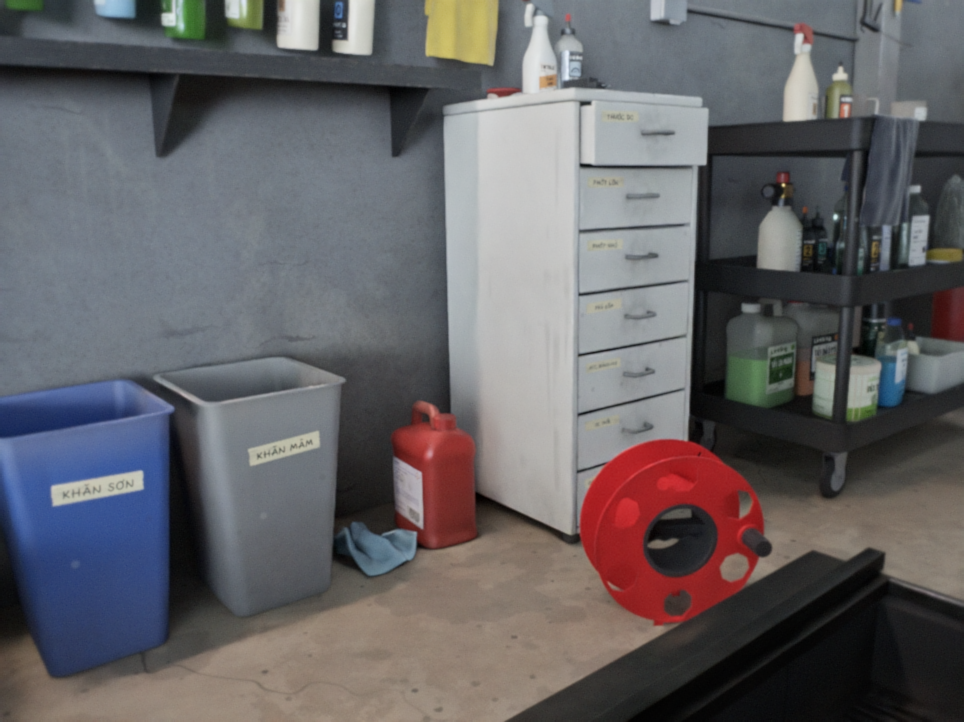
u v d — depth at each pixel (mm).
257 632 1414
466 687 1253
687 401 1872
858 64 2858
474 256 1835
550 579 1590
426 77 1665
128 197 1520
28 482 1185
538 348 1708
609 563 1380
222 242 1639
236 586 1439
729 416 2119
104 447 1240
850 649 806
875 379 2037
